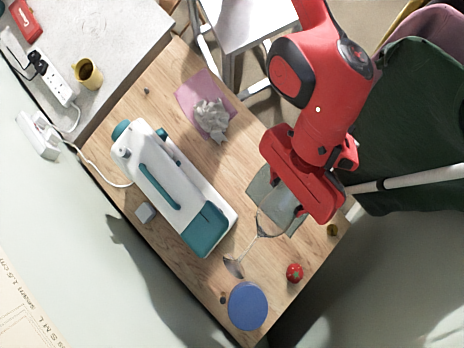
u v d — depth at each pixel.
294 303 1.579
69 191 0.826
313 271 1.053
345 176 1.312
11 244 0.442
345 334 0.981
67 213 0.716
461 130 0.551
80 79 1.051
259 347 1.278
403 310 0.805
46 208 0.637
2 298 0.344
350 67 0.410
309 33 0.497
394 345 0.738
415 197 0.933
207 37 1.891
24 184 0.619
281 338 1.398
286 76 0.479
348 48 0.424
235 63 1.877
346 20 1.904
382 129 0.796
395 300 0.872
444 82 0.515
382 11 1.912
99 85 1.089
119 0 1.134
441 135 0.633
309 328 1.238
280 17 1.119
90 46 1.118
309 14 0.542
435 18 0.551
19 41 1.123
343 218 1.068
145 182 0.791
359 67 0.413
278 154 0.617
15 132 0.761
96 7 1.132
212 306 1.044
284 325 1.481
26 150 0.750
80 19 1.128
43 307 0.408
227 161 1.083
